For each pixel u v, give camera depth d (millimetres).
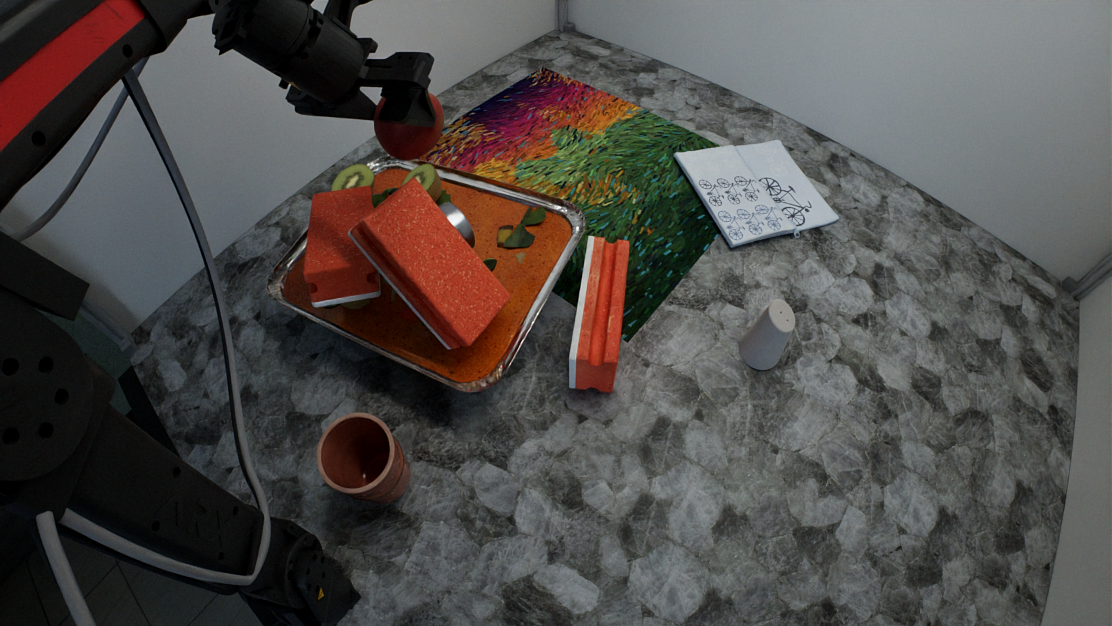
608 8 865
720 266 605
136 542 194
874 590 388
